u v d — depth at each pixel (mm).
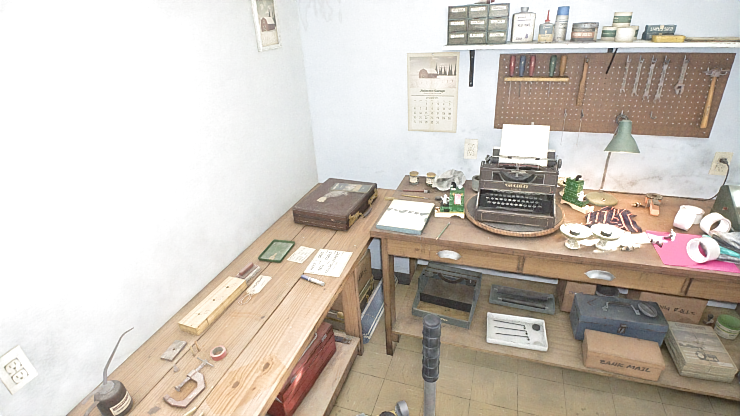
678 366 1770
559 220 1723
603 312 1920
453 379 2060
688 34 1638
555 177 1678
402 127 2273
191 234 1579
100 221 1199
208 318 1452
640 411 1817
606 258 1516
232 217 1818
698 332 1860
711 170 1836
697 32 1624
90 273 1184
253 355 1316
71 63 1066
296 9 2154
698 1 1576
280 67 2067
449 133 2196
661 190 1958
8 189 953
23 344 1017
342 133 2420
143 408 1150
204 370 1269
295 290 1617
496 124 2065
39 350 1058
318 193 2235
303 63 2291
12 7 915
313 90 2353
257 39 1840
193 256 1602
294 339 1372
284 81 2118
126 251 1299
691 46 1484
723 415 1760
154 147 1365
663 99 1759
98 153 1171
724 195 1656
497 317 2164
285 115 2165
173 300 1520
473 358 2175
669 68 1698
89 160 1146
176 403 1147
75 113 1092
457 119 2146
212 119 1626
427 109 2167
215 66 1608
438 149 2261
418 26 1994
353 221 2027
